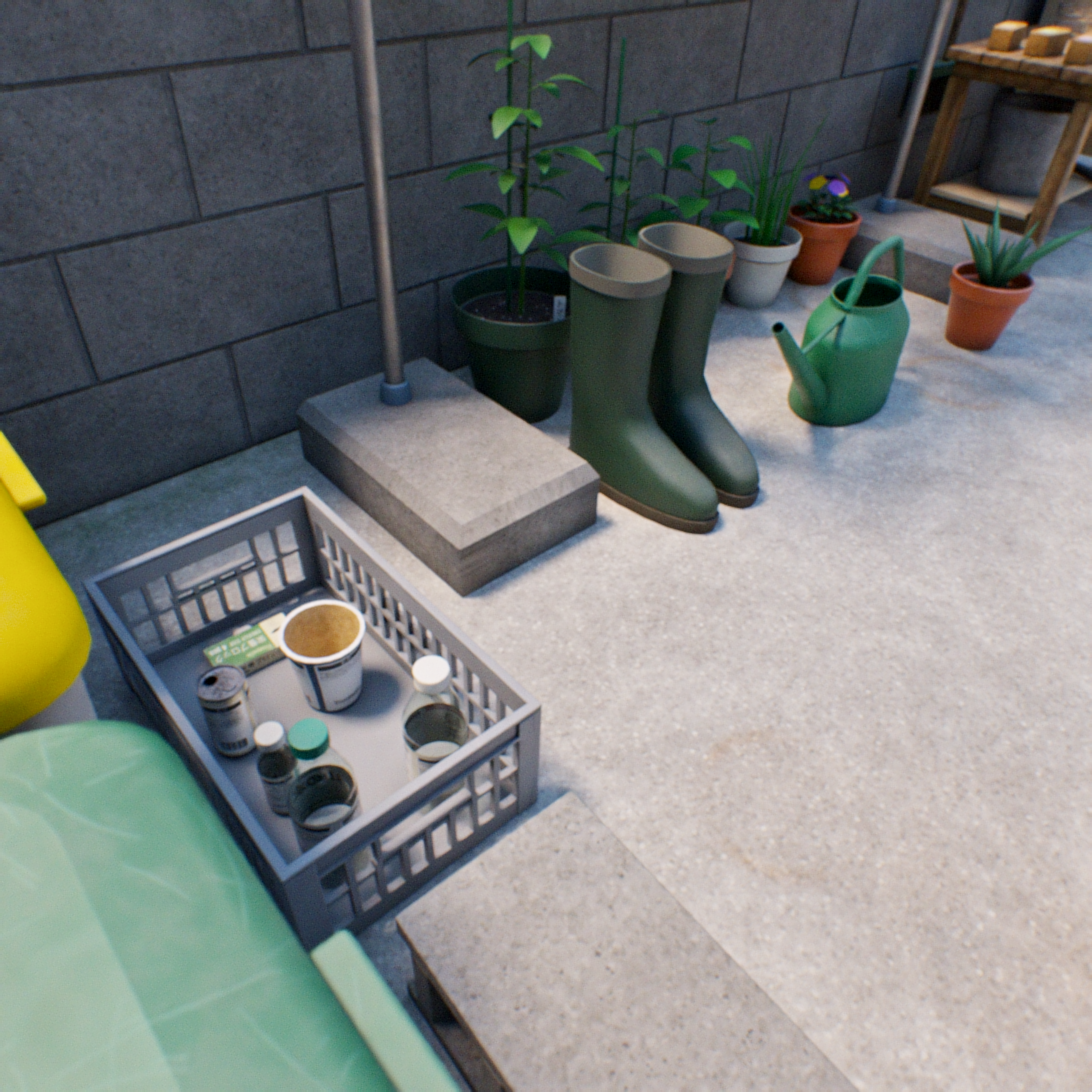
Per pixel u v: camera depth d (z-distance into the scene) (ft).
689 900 2.782
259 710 3.281
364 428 4.227
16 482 1.383
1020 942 2.705
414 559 4.044
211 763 2.488
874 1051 2.449
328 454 4.364
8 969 0.693
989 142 7.004
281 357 4.559
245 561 3.494
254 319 4.337
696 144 5.907
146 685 2.826
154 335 4.034
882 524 4.351
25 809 0.805
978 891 2.834
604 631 3.712
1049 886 2.854
